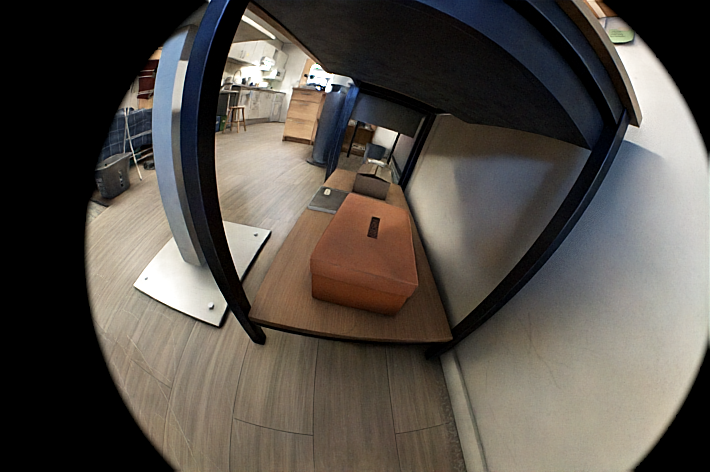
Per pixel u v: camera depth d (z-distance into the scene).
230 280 0.194
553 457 0.104
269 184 0.915
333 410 0.291
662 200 0.073
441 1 0.054
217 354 0.246
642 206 0.109
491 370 0.330
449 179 0.714
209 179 0.113
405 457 0.241
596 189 0.166
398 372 0.428
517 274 0.280
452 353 0.457
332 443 0.226
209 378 0.193
